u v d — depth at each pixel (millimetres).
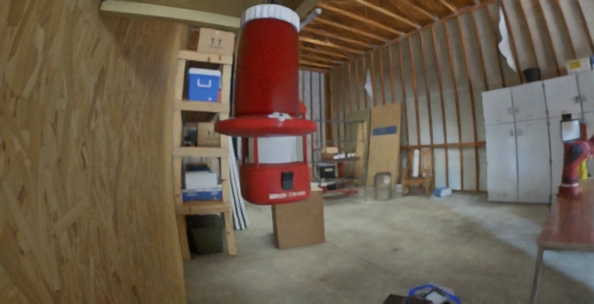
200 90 2464
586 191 1230
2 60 56
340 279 1908
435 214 3704
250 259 2245
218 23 327
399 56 6924
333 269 2110
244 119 185
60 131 150
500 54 4612
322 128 9747
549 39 3709
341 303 1522
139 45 504
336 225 3537
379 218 3798
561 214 999
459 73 5455
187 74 2788
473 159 5043
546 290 1147
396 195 5495
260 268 2062
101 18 231
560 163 2977
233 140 7045
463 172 5215
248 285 1711
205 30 2509
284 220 2692
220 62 2520
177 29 1622
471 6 5156
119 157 380
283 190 280
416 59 6530
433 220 3411
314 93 9737
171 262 1036
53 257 96
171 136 2077
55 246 105
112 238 271
